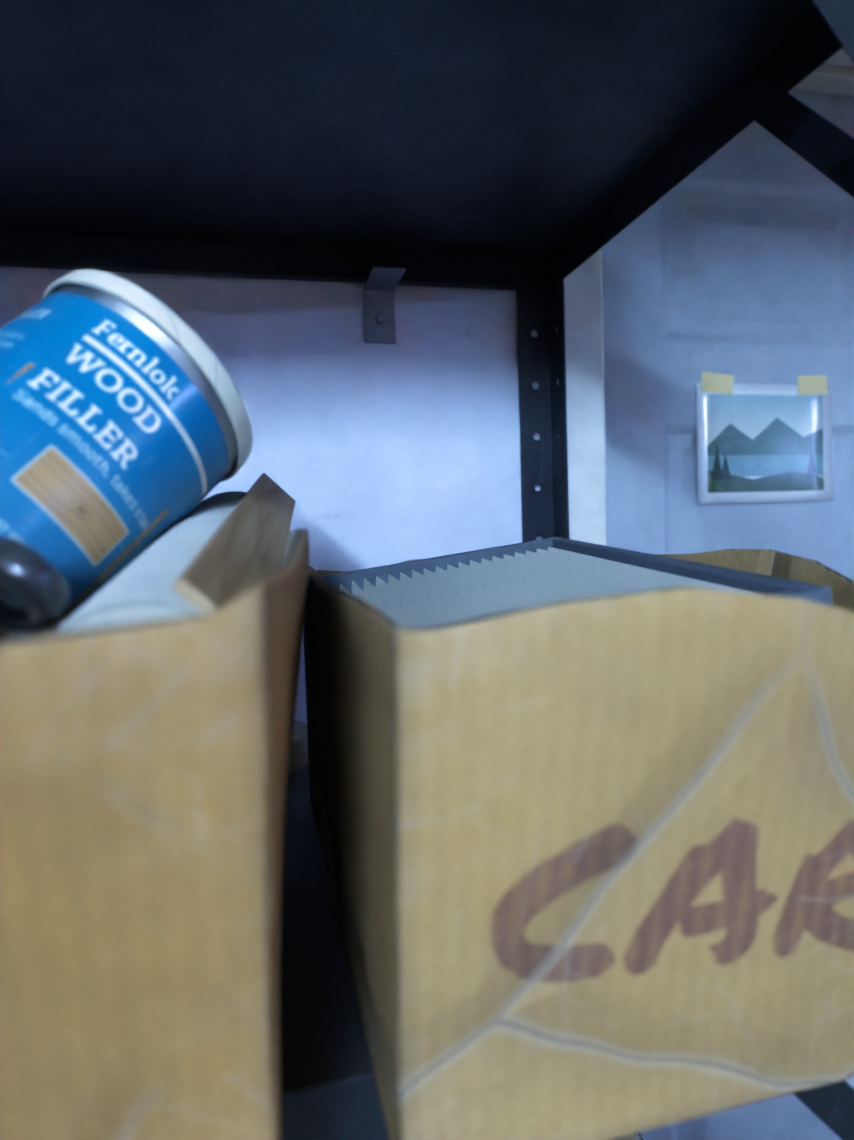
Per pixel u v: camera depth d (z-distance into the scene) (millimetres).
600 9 377
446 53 408
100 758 144
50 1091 168
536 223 642
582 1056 229
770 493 932
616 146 515
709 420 908
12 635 249
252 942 172
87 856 149
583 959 222
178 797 152
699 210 897
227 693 150
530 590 390
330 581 504
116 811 148
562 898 215
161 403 282
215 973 171
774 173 913
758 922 235
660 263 883
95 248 637
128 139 486
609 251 866
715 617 200
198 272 651
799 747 219
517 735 198
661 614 197
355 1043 286
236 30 384
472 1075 220
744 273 912
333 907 376
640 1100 236
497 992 217
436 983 212
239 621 148
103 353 273
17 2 359
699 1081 241
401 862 202
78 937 156
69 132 475
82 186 548
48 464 253
